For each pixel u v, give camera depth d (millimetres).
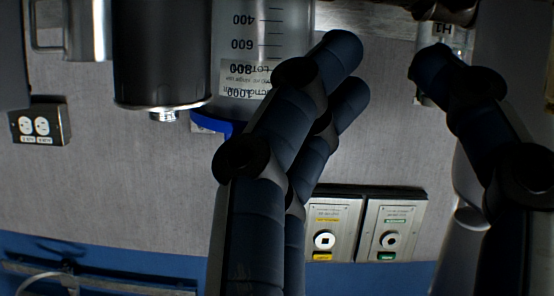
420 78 111
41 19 487
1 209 640
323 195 589
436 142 586
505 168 76
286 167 98
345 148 590
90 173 606
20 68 223
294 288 93
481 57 200
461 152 226
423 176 611
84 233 657
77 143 584
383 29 502
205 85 249
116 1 207
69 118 567
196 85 239
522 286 59
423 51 111
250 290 70
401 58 534
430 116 569
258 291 71
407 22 497
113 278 701
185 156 594
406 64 537
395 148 590
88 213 639
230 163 91
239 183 86
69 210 637
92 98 554
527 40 161
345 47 110
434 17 303
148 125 573
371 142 586
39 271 662
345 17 496
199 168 602
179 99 231
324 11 493
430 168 605
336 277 695
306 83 102
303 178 114
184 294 672
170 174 606
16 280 719
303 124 101
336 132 128
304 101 102
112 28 220
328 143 126
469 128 91
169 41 214
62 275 638
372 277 697
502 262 65
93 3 317
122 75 223
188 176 608
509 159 77
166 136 580
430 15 298
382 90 553
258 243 77
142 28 207
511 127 82
